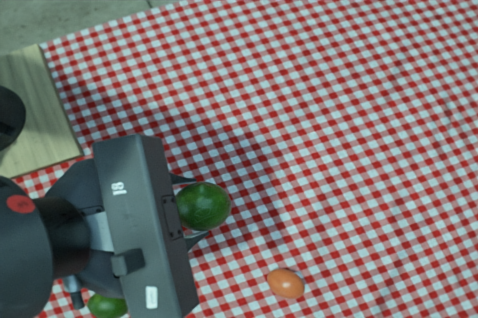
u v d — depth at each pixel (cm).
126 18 60.7
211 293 50.6
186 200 29.7
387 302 50.1
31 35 142.1
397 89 57.3
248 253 51.8
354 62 58.5
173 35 59.8
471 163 54.5
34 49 57.6
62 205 19.8
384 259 51.5
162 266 17.7
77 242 18.9
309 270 51.2
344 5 60.9
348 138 55.6
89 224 20.2
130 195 18.4
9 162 53.3
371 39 59.4
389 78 57.8
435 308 49.7
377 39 59.4
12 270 14.1
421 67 58.2
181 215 29.9
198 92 57.5
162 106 57.0
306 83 57.7
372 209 53.1
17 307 14.6
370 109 56.6
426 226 52.4
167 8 61.1
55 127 54.5
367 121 56.2
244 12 60.7
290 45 59.2
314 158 54.9
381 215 52.9
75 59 59.1
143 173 18.3
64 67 58.8
